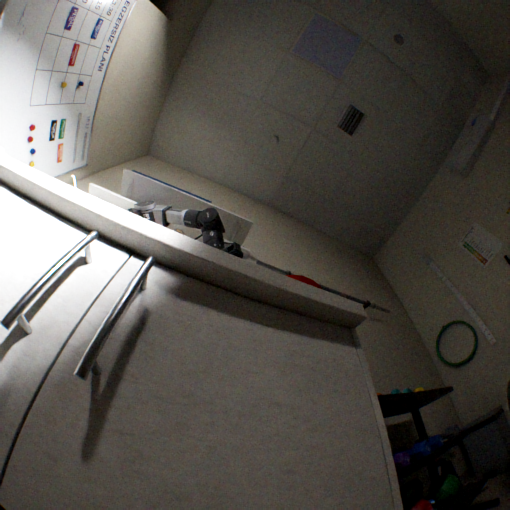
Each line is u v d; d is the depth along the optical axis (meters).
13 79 0.258
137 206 0.605
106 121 1.054
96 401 0.117
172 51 1.215
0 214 0.164
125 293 0.183
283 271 1.204
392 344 1.269
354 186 2.178
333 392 0.243
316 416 0.204
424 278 1.793
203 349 0.223
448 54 1.140
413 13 0.950
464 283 1.330
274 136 1.896
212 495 0.095
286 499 0.107
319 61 1.456
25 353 0.100
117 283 0.229
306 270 1.554
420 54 1.238
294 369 0.254
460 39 0.964
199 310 0.266
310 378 0.251
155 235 0.280
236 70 1.530
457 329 1.234
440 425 0.739
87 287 0.199
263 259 1.401
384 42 1.246
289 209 2.355
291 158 2.033
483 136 1.259
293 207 2.341
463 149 1.457
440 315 1.456
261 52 1.426
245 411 0.181
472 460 0.410
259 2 1.099
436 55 1.193
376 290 1.898
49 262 0.185
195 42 1.333
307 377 0.251
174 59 1.328
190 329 0.236
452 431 0.414
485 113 1.265
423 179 2.063
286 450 0.156
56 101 0.555
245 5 1.118
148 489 0.078
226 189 2.150
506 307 0.877
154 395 0.153
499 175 1.138
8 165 0.190
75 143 0.862
